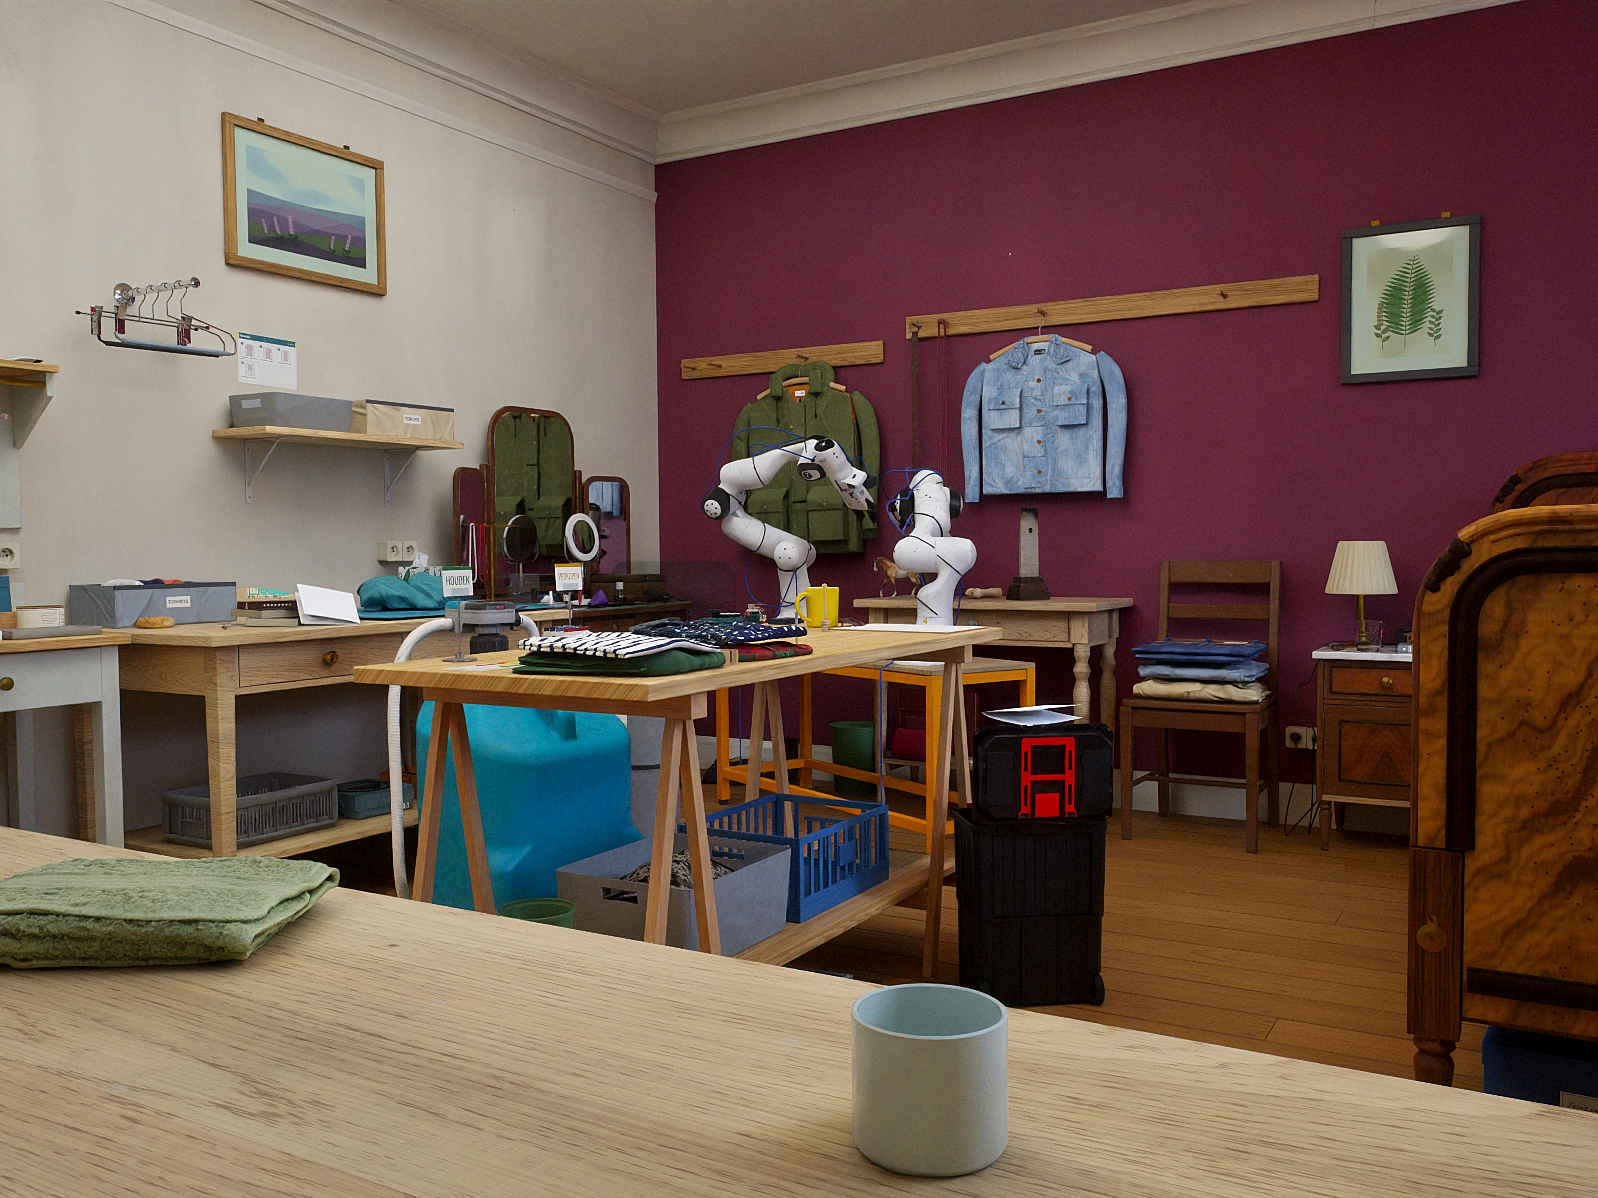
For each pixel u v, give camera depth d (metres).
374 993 0.595
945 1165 0.416
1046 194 4.817
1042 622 4.480
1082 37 4.607
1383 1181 0.412
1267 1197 0.403
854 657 2.477
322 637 3.358
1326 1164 0.424
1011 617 4.536
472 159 4.752
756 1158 0.432
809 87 5.134
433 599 3.983
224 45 3.874
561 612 4.154
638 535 5.635
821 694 5.386
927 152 5.047
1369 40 4.253
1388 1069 2.395
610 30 4.586
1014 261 4.890
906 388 5.134
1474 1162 0.424
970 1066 0.416
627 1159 0.432
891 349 5.160
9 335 3.354
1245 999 2.767
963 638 2.924
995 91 4.881
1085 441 4.704
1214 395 4.546
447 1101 0.478
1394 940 3.165
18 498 3.364
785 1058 0.515
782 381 5.340
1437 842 2.084
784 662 2.258
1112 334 4.716
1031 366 4.781
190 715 3.812
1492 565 2.024
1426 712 2.084
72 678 3.072
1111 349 4.720
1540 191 4.031
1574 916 1.993
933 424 5.083
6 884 0.680
